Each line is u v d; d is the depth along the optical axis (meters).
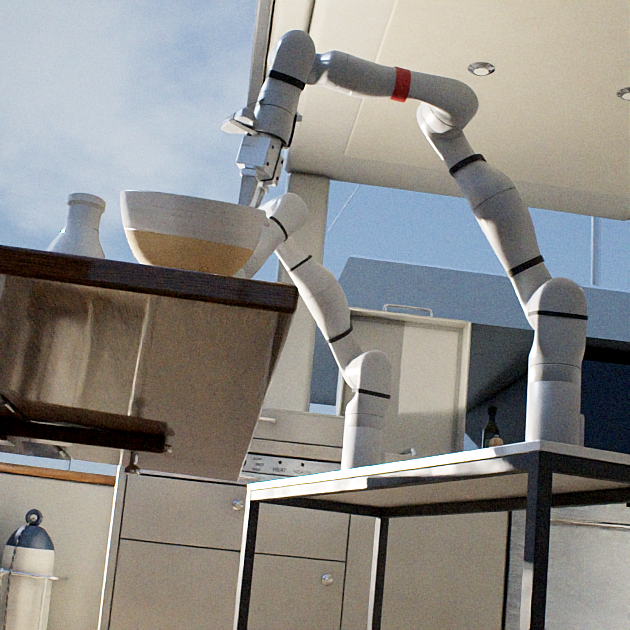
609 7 2.659
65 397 1.296
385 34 2.930
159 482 2.912
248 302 0.769
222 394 1.139
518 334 6.191
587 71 3.005
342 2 2.803
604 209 4.069
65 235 1.283
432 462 1.658
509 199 1.755
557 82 3.092
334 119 3.530
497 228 1.758
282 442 2.965
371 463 2.280
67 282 0.760
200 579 2.854
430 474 1.658
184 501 2.906
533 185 3.913
